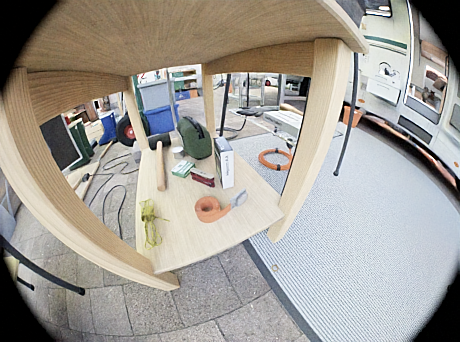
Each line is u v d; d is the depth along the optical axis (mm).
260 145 870
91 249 82
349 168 681
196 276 305
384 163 744
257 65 235
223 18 85
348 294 210
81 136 700
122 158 789
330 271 284
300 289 261
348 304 186
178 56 258
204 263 337
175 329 179
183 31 108
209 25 101
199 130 397
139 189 347
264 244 380
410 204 390
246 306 243
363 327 105
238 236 252
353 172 650
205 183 355
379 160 777
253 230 262
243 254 361
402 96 716
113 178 620
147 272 167
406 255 207
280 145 876
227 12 73
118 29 53
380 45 623
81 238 70
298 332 168
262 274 308
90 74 120
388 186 535
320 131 159
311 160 189
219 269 324
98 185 568
